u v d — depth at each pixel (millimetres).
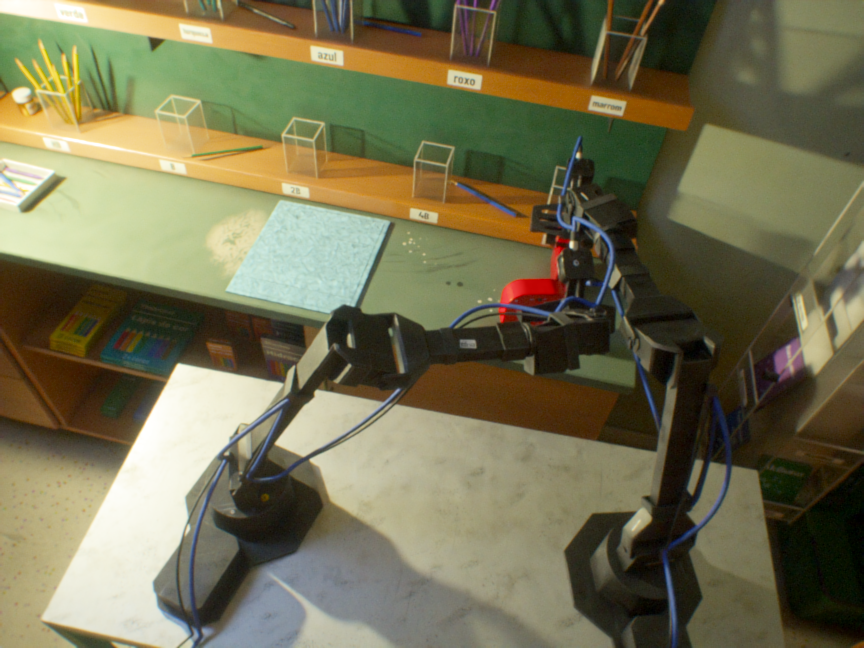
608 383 1132
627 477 1114
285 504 985
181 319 1635
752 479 1129
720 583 1003
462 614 946
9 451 1893
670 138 1271
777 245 1402
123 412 1885
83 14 1154
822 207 1310
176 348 1575
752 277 1481
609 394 1174
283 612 929
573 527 1047
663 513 859
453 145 1366
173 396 1151
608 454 1141
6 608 1612
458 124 1326
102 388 1933
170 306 1660
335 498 1049
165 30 1146
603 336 859
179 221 1313
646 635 893
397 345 807
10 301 1518
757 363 1341
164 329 1610
